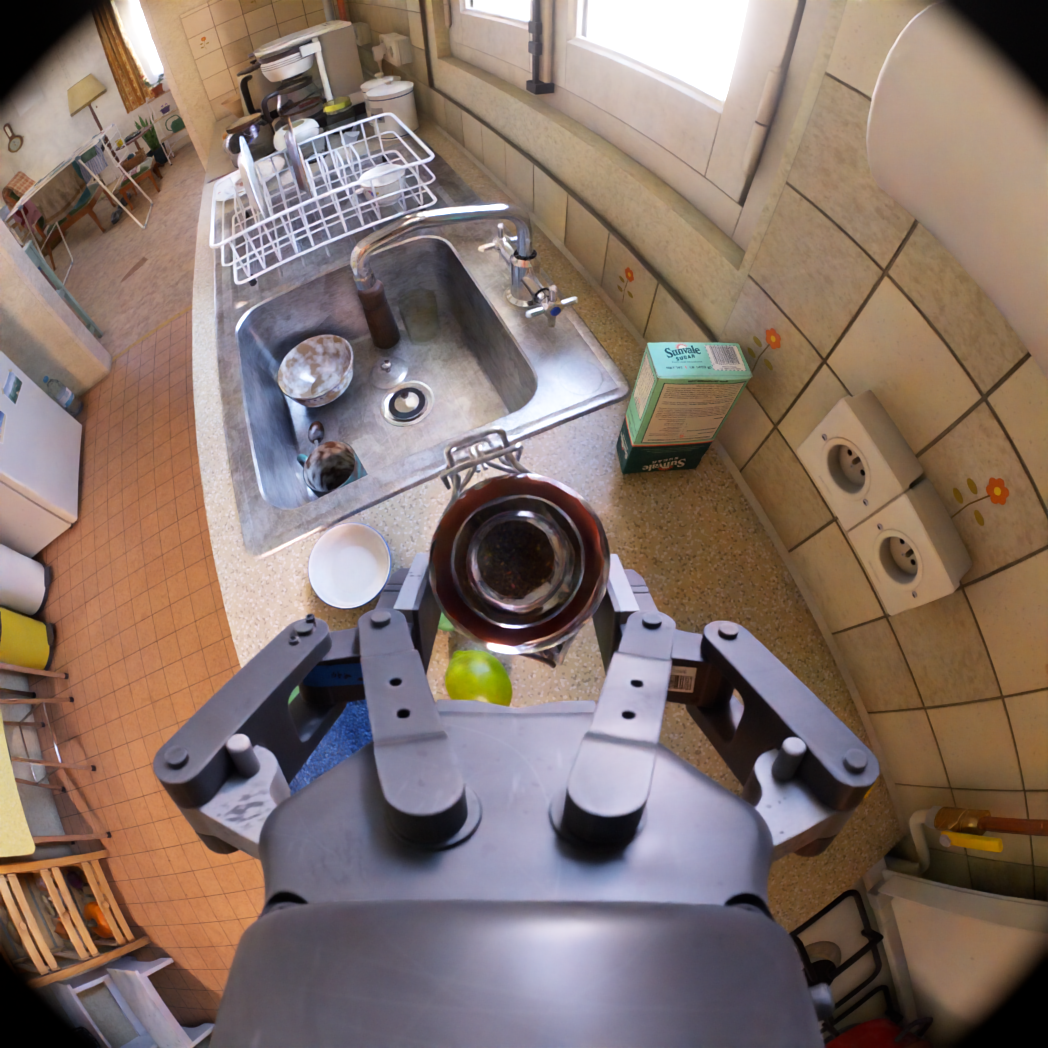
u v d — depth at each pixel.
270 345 0.722
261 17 0.774
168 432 1.629
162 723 1.239
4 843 0.513
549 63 0.449
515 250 0.565
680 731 0.443
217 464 0.550
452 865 0.057
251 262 0.701
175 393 1.699
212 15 0.653
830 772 0.067
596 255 0.599
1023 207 0.054
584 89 0.443
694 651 0.113
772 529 0.510
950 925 0.225
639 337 0.603
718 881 0.053
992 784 0.242
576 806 0.060
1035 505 0.182
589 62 0.397
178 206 2.364
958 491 0.250
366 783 0.070
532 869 0.057
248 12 0.725
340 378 0.779
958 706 0.289
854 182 0.213
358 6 0.825
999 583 0.228
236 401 0.580
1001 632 0.232
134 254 2.185
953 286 0.187
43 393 1.306
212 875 1.062
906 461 0.279
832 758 0.070
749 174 0.323
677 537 0.513
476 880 0.055
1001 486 0.209
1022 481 0.189
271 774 0.076
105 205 2.687
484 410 0.761
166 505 1.514
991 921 0.152
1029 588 0.199
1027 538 0.195
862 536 0.326
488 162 0.743
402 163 0.803
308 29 0.653
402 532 0.516
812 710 0.083
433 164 0.784
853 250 0.250
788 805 0.070
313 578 0.476
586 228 0.583
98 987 0.592
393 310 0.802
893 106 0.072
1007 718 0.229
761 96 0.254
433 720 0.078
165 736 1.224
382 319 0.743
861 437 0.290
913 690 0.349
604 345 0.603
